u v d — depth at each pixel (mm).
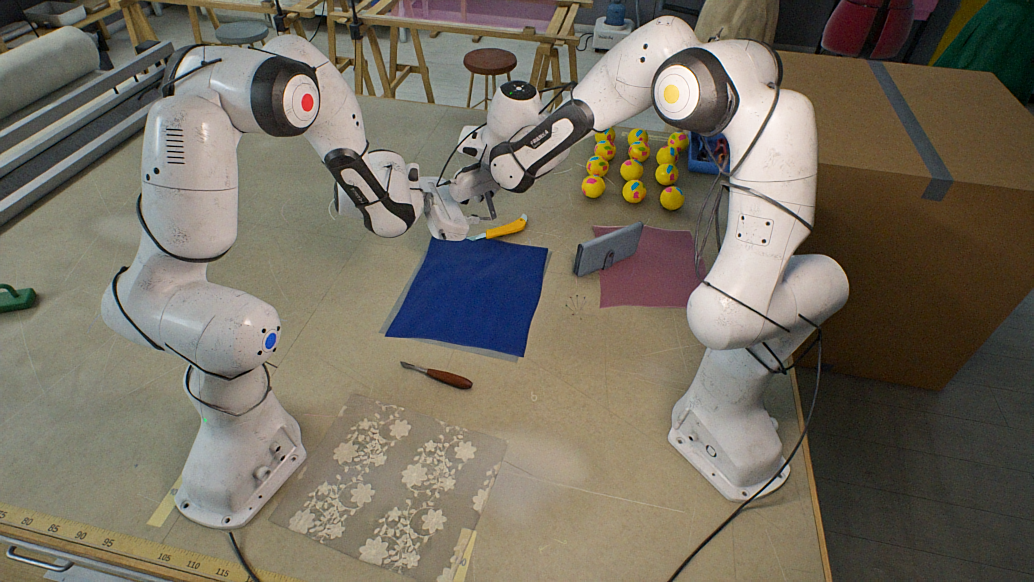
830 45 2708
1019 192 1669
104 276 1340
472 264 1397
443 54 4609
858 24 2587
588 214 1558
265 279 1344
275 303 1287
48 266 1361
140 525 919
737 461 952
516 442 1043
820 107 2020
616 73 858
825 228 1890
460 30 2829
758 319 782
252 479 934
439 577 870
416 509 942
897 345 2149
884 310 2055
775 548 913
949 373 2183
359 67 3129
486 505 955
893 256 1902
